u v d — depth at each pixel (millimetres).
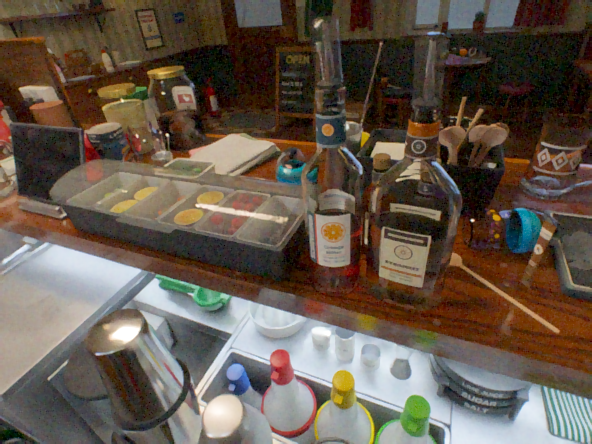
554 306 449
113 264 868
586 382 378
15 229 783
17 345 669
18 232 786
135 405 350
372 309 469
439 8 3647
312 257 468
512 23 3485
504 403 490
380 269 446
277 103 4032
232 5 4357
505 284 487
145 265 632
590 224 566
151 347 346
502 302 461
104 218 620
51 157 752
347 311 474
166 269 610
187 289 748
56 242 733
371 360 567
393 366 571
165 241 583
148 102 1099
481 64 3066
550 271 501
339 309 479
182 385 393
